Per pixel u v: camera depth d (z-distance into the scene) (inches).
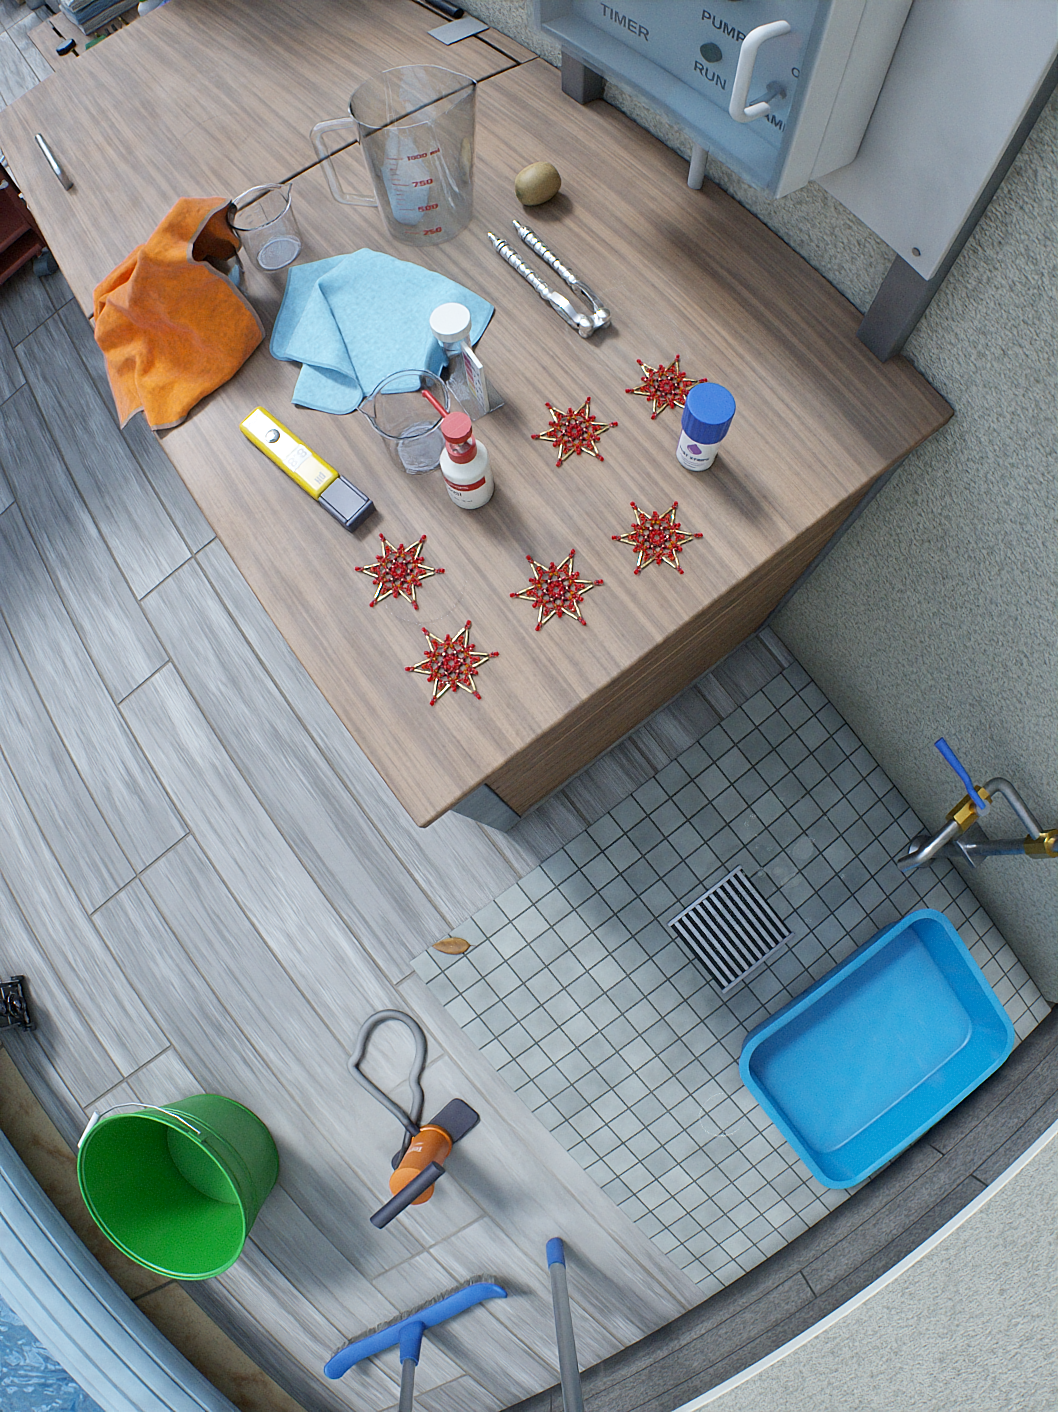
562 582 27.65
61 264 30.97
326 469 27.82
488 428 28.81
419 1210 53.99
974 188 18.82
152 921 58.00
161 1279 51.95
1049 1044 52.17
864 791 59.56
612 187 31.03
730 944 57.51
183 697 61.18
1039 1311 27.41
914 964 56.93
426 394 24.17
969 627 38.47
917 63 16.72
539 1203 54.16
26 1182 43.33
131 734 60.67
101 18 55.56
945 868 58.42
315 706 61.02
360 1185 54.32
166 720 60.86
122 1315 40.51
